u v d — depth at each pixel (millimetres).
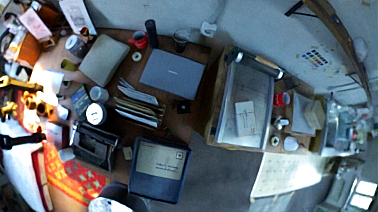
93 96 591
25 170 595
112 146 592
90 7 475
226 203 1462
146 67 701
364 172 886
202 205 1410
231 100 649
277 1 322
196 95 757
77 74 641
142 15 587
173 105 732
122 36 712
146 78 697
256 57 548
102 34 637
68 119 607
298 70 717
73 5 398
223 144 656
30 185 585
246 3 395
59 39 613
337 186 1630
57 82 600
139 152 571
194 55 776
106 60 627
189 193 1402
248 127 632
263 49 665
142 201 827
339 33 161
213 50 846
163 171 581
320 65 541
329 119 946
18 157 544
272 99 666
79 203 1093
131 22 656
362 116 747
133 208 666
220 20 544
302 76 763
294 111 688
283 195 1629
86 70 601
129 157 638
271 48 626
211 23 570
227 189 1481
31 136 384
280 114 734
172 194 583
